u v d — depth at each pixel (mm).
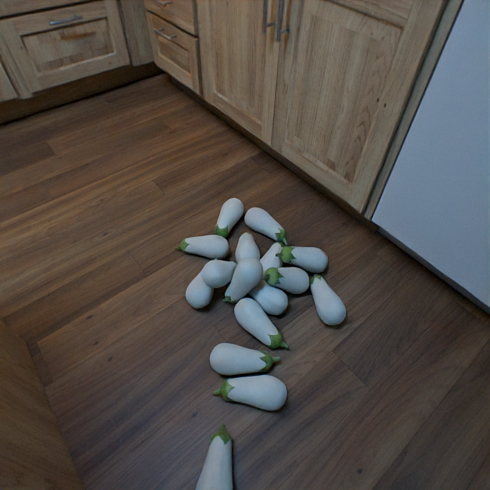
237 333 939
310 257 1013
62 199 1259
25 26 1342
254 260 900
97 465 738
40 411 722
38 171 1358
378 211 1012
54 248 1114
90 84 1715
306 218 1220
